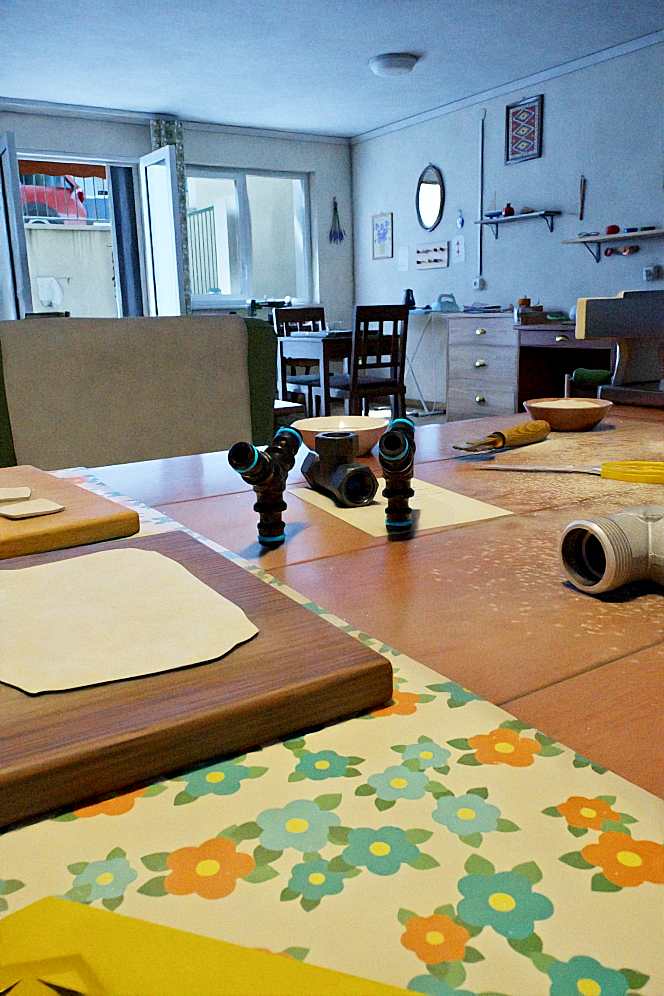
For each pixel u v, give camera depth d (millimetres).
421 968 167
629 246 5019
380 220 7135
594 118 5117
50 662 274
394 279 7100
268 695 252
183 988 152
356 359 4567
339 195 7382
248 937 176
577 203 5324
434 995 160
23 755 221
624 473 609
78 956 157
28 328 1778
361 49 4797
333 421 810
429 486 611
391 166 6906
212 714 242
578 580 381
